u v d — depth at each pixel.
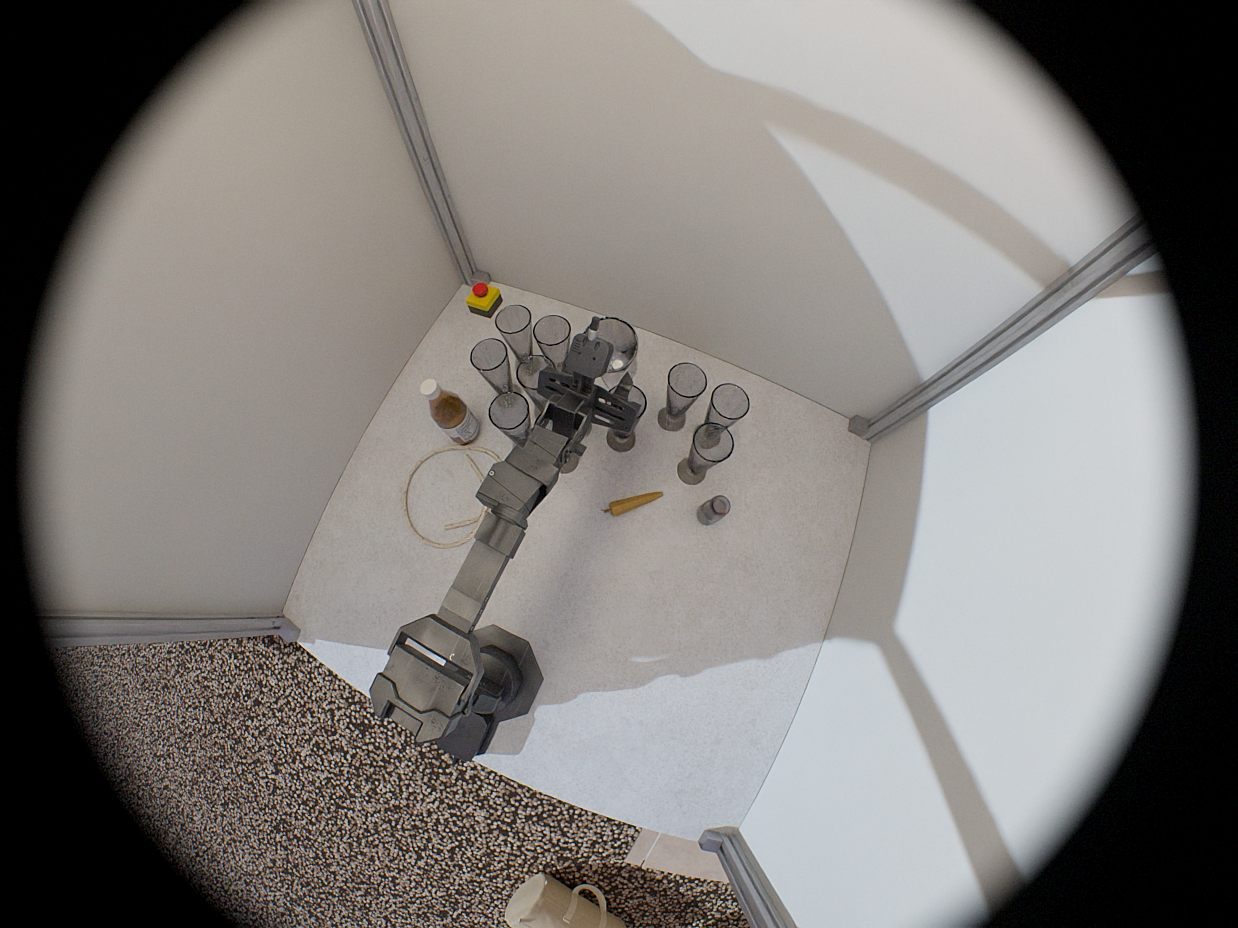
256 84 0.256
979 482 0.468
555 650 0.752
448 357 0.941
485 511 0.813
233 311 0.423
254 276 0.433
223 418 0.476
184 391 0.386
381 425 0.887
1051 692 0.219
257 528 0.621
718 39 0.298
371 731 1.362
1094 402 0.264
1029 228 0.290
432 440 0.877
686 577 0.798
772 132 0.395
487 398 0.908
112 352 0.253
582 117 0.477
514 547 0.418
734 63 0.322
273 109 0.302
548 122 0.502
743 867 0.507
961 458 0.530
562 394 0.551
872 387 0.766
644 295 0.848
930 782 0.309
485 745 0.678
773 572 0.801
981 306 0.442
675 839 1.256
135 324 0.273
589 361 0.456
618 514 0.814
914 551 0.583
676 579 0.797
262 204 0.381
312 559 0.787
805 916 0.319
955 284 0.443
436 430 0.884
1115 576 0.194
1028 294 0.365
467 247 0.894
